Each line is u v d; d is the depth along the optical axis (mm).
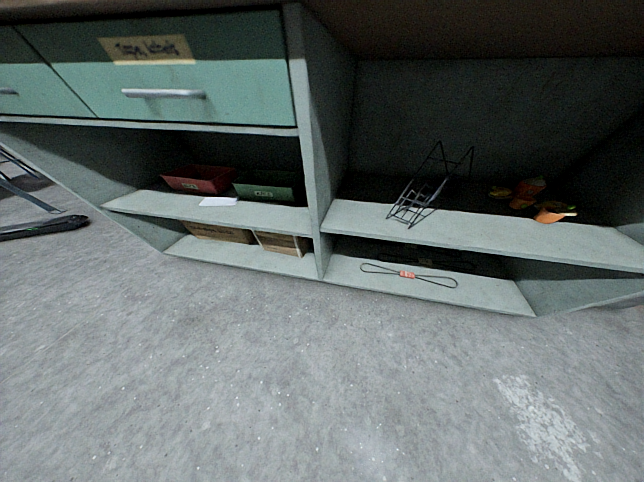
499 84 515
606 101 501
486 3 185
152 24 221
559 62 463
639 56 433
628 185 493
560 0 178
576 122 548
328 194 518
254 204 661
